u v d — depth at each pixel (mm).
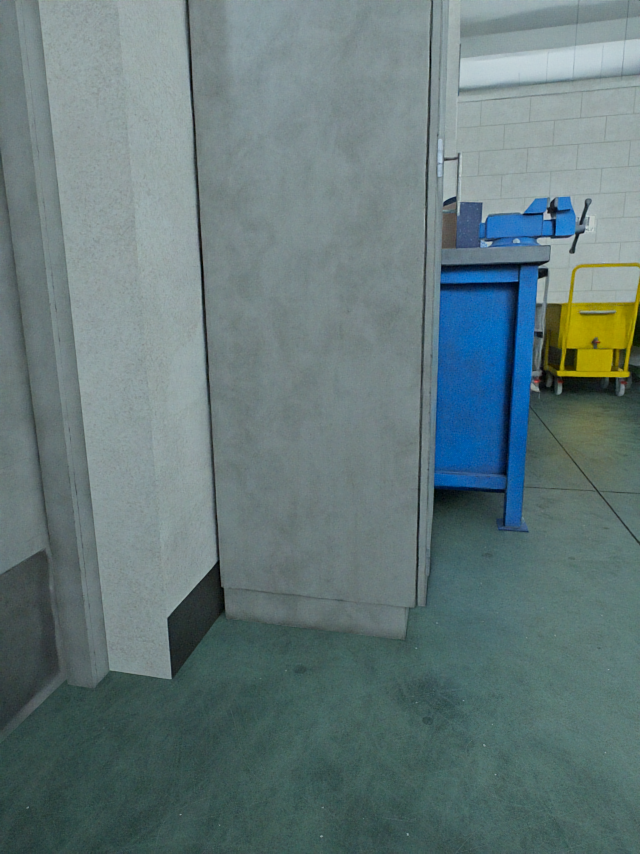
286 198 1014
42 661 967
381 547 1116
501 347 1662
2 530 870
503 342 1658
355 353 1045
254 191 1024
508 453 1681
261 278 1056
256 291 1063
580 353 4082
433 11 902
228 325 1090
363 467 1089
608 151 4543
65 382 914
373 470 1086
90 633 1003
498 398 1695
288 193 1011
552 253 4795
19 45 795
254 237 1042
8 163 838
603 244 4693
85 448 971
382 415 1058
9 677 894
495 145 4719
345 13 929
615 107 4469
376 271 1005
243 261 1056
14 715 907
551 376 4601
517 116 4637
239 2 962
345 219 998
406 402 1043
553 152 4633
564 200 1536
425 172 952
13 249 866
